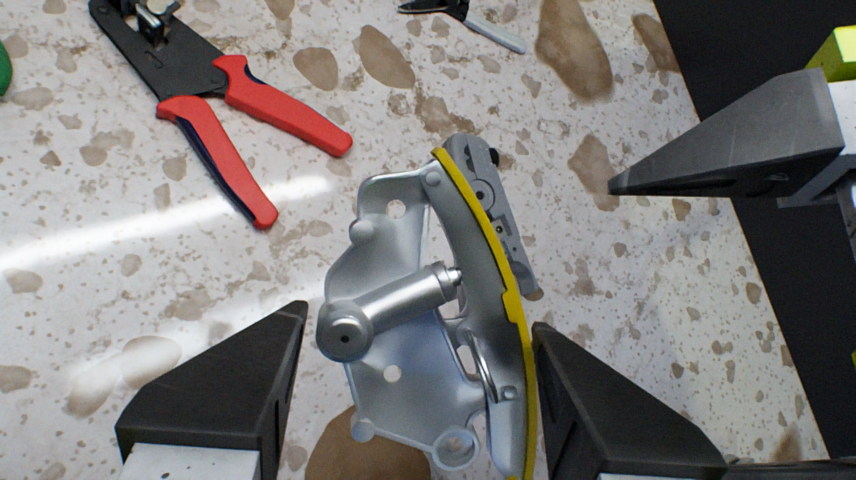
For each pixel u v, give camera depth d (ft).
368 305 0.514
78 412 1.124
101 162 1.233
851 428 1.995
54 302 1.144
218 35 1.405
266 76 1.438
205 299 1.269
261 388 0.381
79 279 1.171
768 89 0.525
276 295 1.339
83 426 1.123
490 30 1.753
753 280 2.108
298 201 1.409
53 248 1.162
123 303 1.197
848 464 0.471
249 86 1.360
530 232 1.702
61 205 1.184
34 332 1.119
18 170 1.163
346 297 0.525
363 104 1.543
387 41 1.618
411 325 0.541
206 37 1.391
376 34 1.607
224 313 1.281
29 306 1.124
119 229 1.222
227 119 1.373
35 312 1.127
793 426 2.042
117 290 1.197
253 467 0.334
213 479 0.324
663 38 2.166
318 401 1.332
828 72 0.551
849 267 1.855
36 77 1.211
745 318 2.046
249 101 1.353
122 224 1.227
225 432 0.337
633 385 0.450
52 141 1.200
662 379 1.813
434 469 1.422
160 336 1.215
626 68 2.038
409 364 0.550
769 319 2.103
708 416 1.868
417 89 1.629
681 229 1.993
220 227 1.315
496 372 0.553
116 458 1.136
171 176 1.291
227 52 1.407
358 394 0.548
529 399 0.561
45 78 1.218
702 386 1.884
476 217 0.511
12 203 1.147
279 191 1.393
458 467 0.581
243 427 0.342
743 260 2.106
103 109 1.257
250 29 1.445
